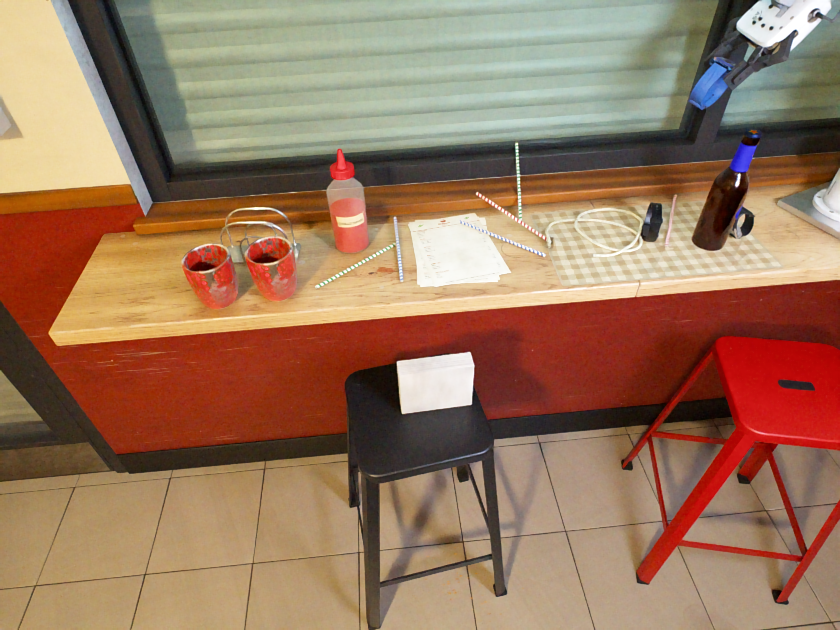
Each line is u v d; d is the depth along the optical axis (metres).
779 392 1.128
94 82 0.977
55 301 1.271
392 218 1.160
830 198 1.090
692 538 1.562
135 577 1.533
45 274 1.217
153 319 0.954
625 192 1.168
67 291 1.254
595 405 1.752
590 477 1.711
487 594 1.470
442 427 1.092
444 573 1.514
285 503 1.681
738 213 0.985
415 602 1.462
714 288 1.008
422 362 1.054
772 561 1.509
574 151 1.194
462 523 1.617
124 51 0.999
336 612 1.450
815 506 1.619
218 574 1.531
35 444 1.636
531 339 1.508
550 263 1.032
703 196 1.183
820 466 1.713
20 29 0.885
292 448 1.752
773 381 1.149
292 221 1.144
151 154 1.105
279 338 1.419
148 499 1.705
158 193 1.166
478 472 1.736
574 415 1.766
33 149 1.021
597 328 1.501
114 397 1.520
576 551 1.546
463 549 1.560
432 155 1.195
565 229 1.109
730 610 1.423
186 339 1.392
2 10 0.865
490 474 1.108
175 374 1.477
